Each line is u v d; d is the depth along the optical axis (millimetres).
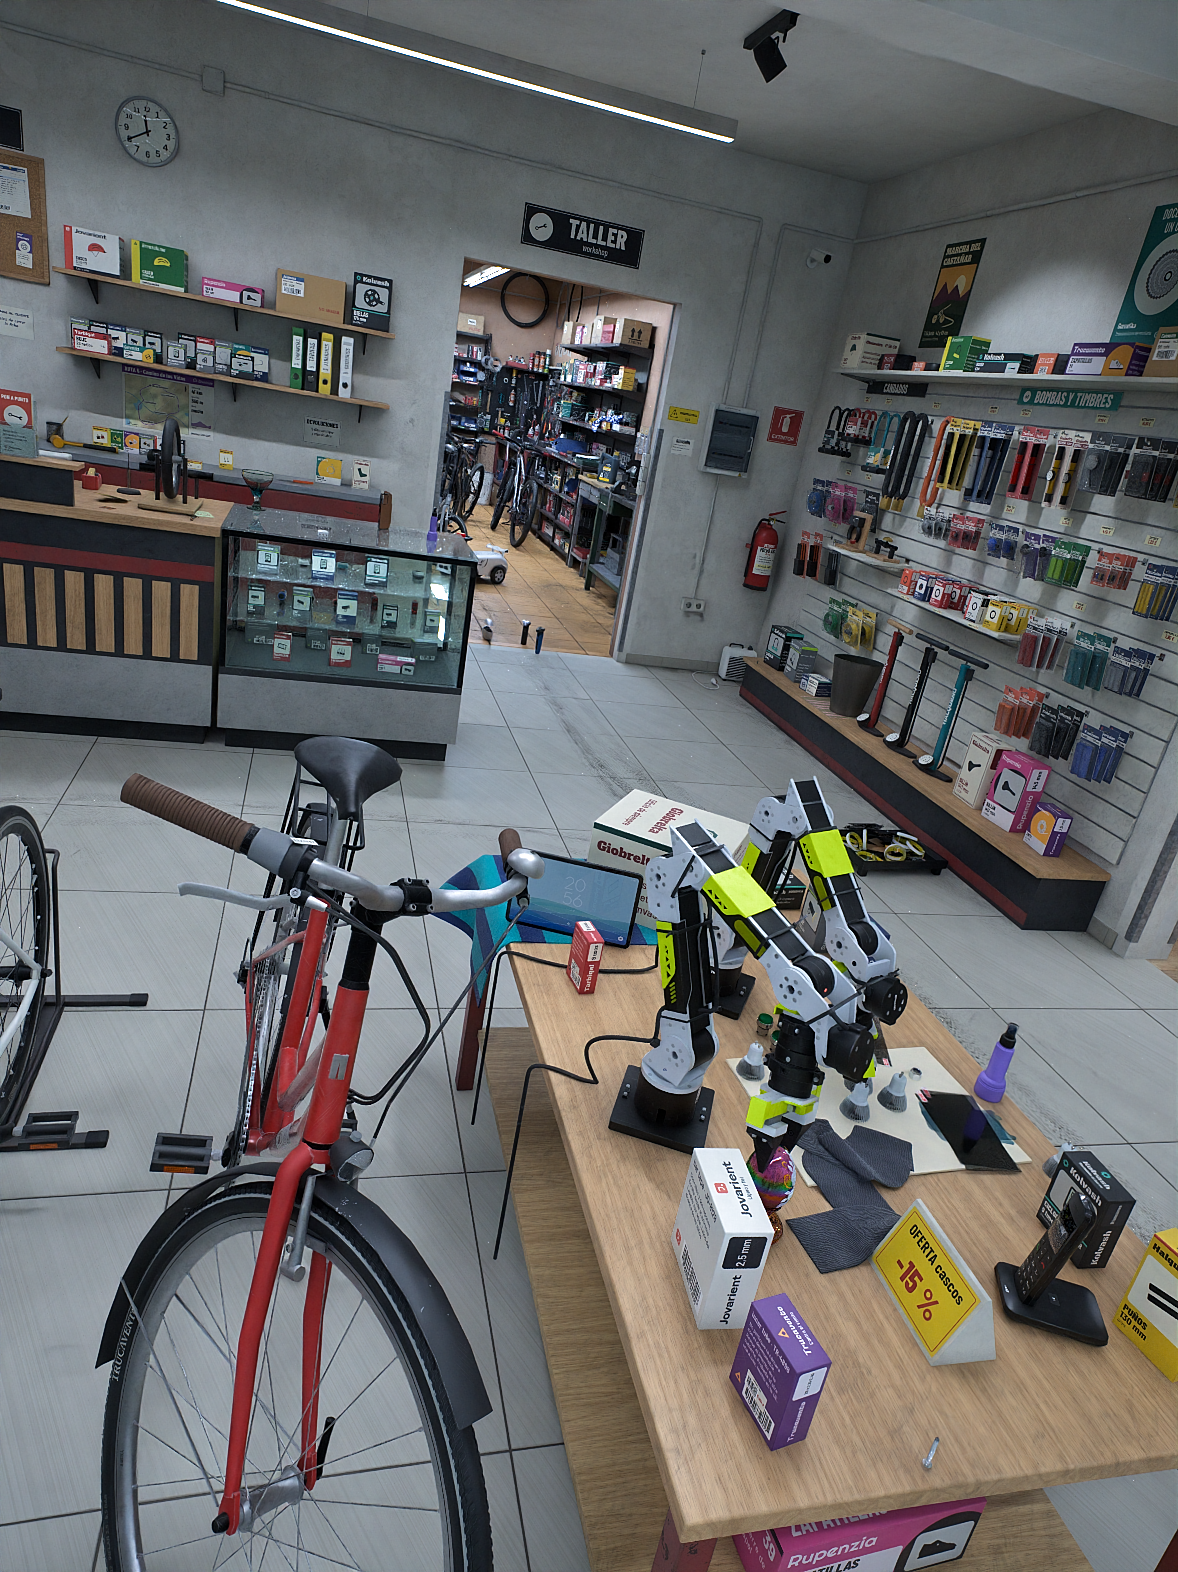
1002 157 4656
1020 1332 1230
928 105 4346
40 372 5203
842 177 5739
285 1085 1644
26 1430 1527
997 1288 1288
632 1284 1195
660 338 9209
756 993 1851
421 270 5421
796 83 4354
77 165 4904
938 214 5109
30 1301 1718
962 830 4122
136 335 5179
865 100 4416
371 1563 1435
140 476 5124
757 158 5596
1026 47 2934
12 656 3759
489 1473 1575
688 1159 1409
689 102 4871
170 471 3752
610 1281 1200
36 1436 1521
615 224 5554
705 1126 1457
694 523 6348
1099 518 3902
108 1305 1732
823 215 5797
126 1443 1346
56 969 2354
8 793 3424
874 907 3726
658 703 5837
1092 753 3647
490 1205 2072
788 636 5909
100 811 3412
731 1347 1138
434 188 5285
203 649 3913
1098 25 2896
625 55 4386
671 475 6190
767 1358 1036
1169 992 3489
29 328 5115
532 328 13413
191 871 3136
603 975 1820
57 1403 1569
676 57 4298
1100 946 3741
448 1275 1897
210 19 4806
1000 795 4028
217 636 4100
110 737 4016
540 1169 1944
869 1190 1408
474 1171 2154
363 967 1203
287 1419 1600
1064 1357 1208
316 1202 1190
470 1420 1009
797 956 1295
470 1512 993
